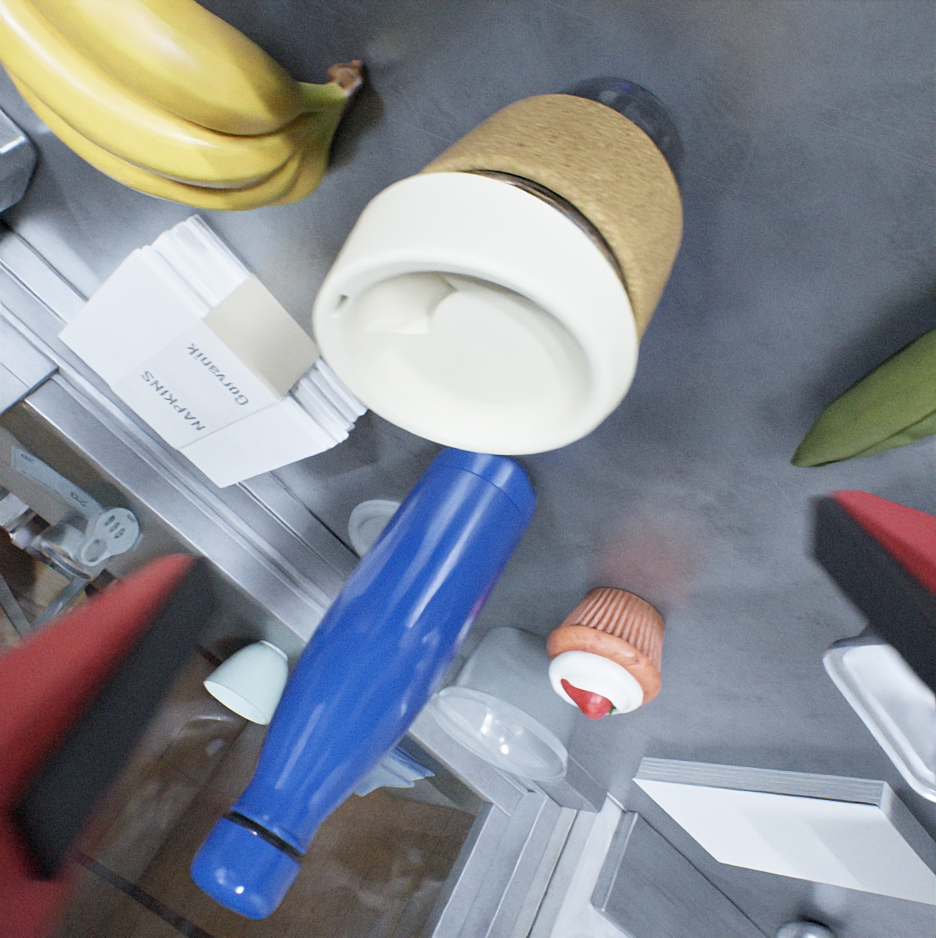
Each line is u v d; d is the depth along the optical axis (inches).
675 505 16.42
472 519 16.03
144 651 2.36
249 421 18.59
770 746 21.97
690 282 12.38
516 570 21.40
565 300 7.47
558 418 9.28
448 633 15.04
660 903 30.28
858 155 9.93
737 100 10.11
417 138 12.78
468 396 9.81
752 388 13.32
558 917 28.01
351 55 12.23
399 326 9.24
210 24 10.02
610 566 19.17
